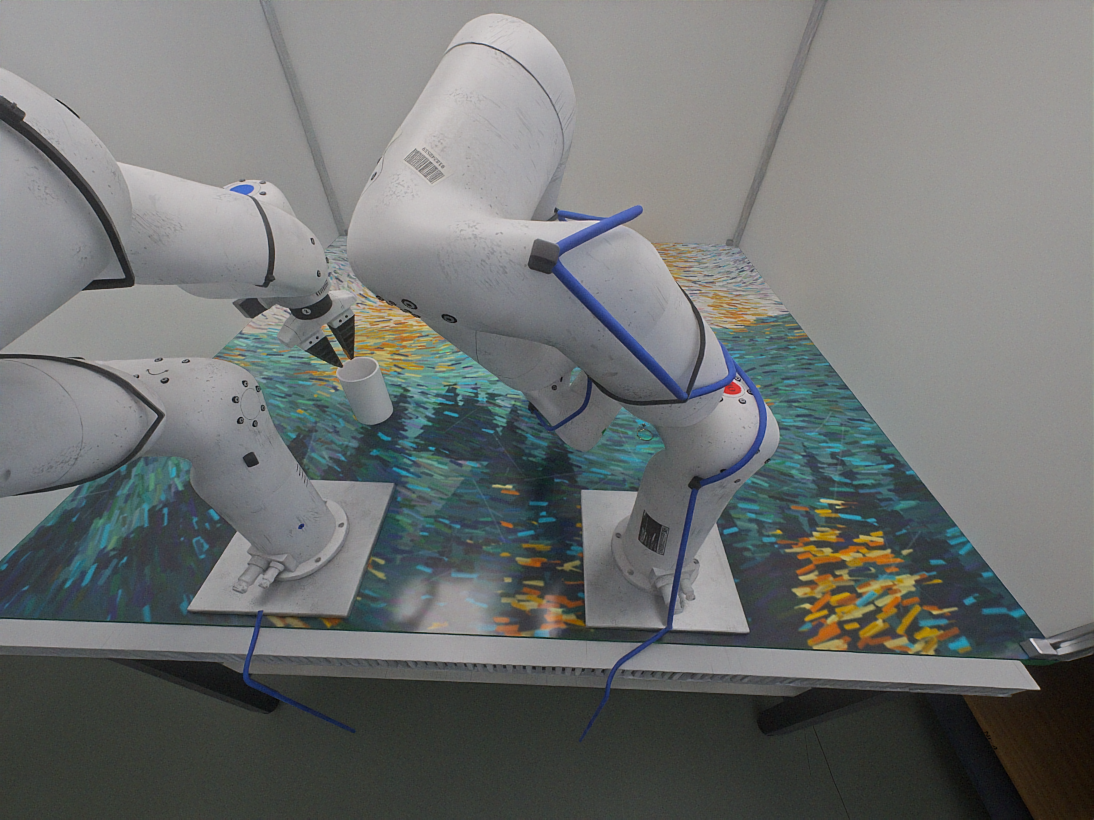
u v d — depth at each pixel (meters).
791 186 1.095
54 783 0.973
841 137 0.910
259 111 1.021
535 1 1.008
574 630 0.511
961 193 0.638
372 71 1.114
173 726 1.051
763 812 0.953
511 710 1.083
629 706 1.094
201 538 0.593
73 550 0.578
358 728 1.052
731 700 1.107
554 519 0.624
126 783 0.974
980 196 0.610
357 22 1.047
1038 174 0.538
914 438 0.703
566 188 1.303
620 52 1.069
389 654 0.491
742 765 1.011
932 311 0.678
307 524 0.518
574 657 0.492
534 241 0.172
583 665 0.486
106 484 0.659
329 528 0.565
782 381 0.874
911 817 0.952
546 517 0.626
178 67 0.803
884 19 0.803
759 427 0.329
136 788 0.968
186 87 0.821
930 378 0.677
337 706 1.085
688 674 0.493
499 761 1.009
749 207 1.311
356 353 0.924
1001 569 0.565
